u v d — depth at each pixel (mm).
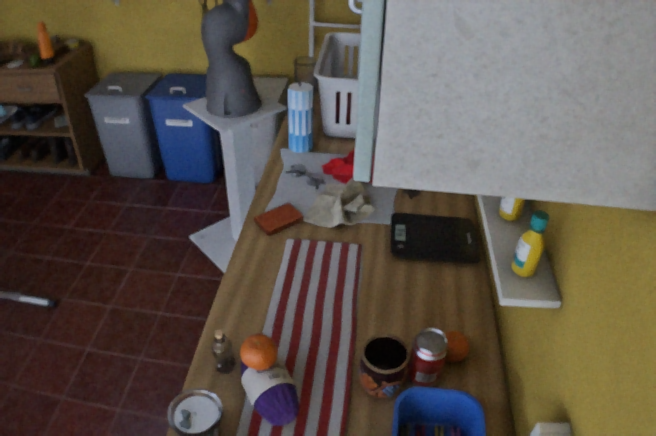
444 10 377
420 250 1204
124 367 1940
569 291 686
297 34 2770
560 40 379
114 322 2125
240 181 2317
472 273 1171
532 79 403
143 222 2697
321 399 889
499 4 369
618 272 545
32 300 2155
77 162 3018
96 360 1954
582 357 615
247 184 2358
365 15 388
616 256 554
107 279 2334
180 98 2658
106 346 2016
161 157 3120
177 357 2002
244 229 1271
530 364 813
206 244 2555
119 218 2716
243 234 1256
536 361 787
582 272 648
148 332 2095
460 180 469
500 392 908
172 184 2998
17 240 2522
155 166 3039
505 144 442
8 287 2240
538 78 401
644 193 456
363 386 888
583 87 401
